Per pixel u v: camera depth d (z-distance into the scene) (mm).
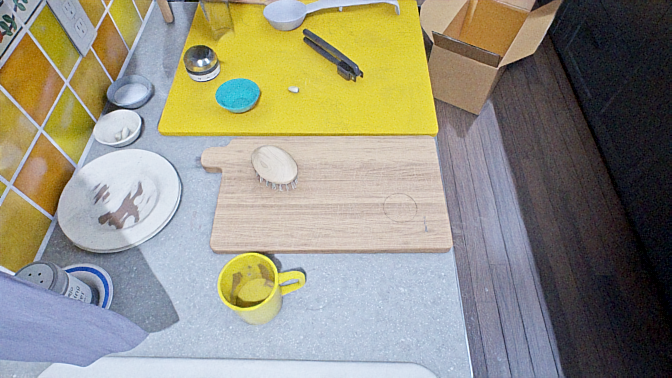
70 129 727
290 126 790
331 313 604
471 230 1702
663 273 1454
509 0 2043
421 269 642
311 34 887
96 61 800
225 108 772
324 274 638
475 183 1833
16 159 607
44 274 526
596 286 1569
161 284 629
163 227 683
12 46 599
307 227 662
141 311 606
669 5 1446
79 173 708
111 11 849
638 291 1558
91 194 701
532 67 2258
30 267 531
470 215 1742
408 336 586
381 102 825
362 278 634
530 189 1815
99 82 811
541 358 1426
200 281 632
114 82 824
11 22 594
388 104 822
